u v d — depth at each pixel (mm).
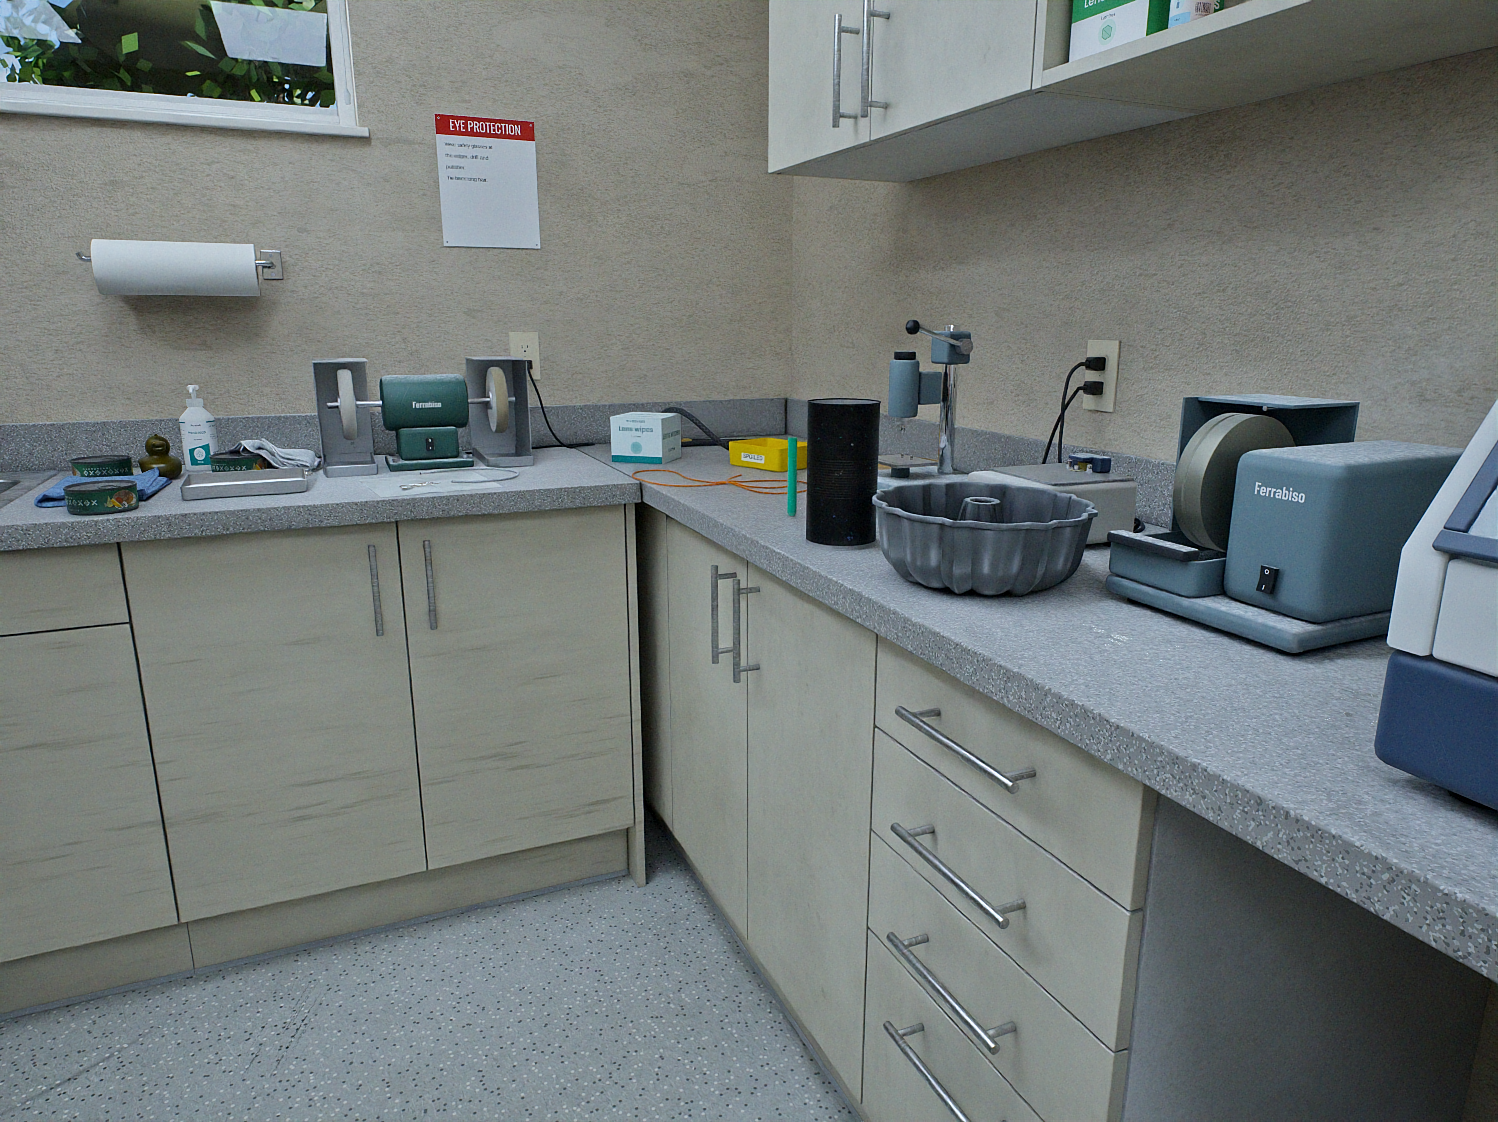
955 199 1895
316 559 1703
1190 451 1017
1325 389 1232
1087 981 885
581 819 2027
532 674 1912
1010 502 1261
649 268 2412
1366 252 1167
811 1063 1622
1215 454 996
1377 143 1143
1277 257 1275
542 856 2080
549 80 2223
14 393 1945
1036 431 1743
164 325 2024
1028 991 968
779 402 2619
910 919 1169
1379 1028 1035
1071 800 881
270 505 1633
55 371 1965
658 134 2349
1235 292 1339
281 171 2048
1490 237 1043
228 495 1698
